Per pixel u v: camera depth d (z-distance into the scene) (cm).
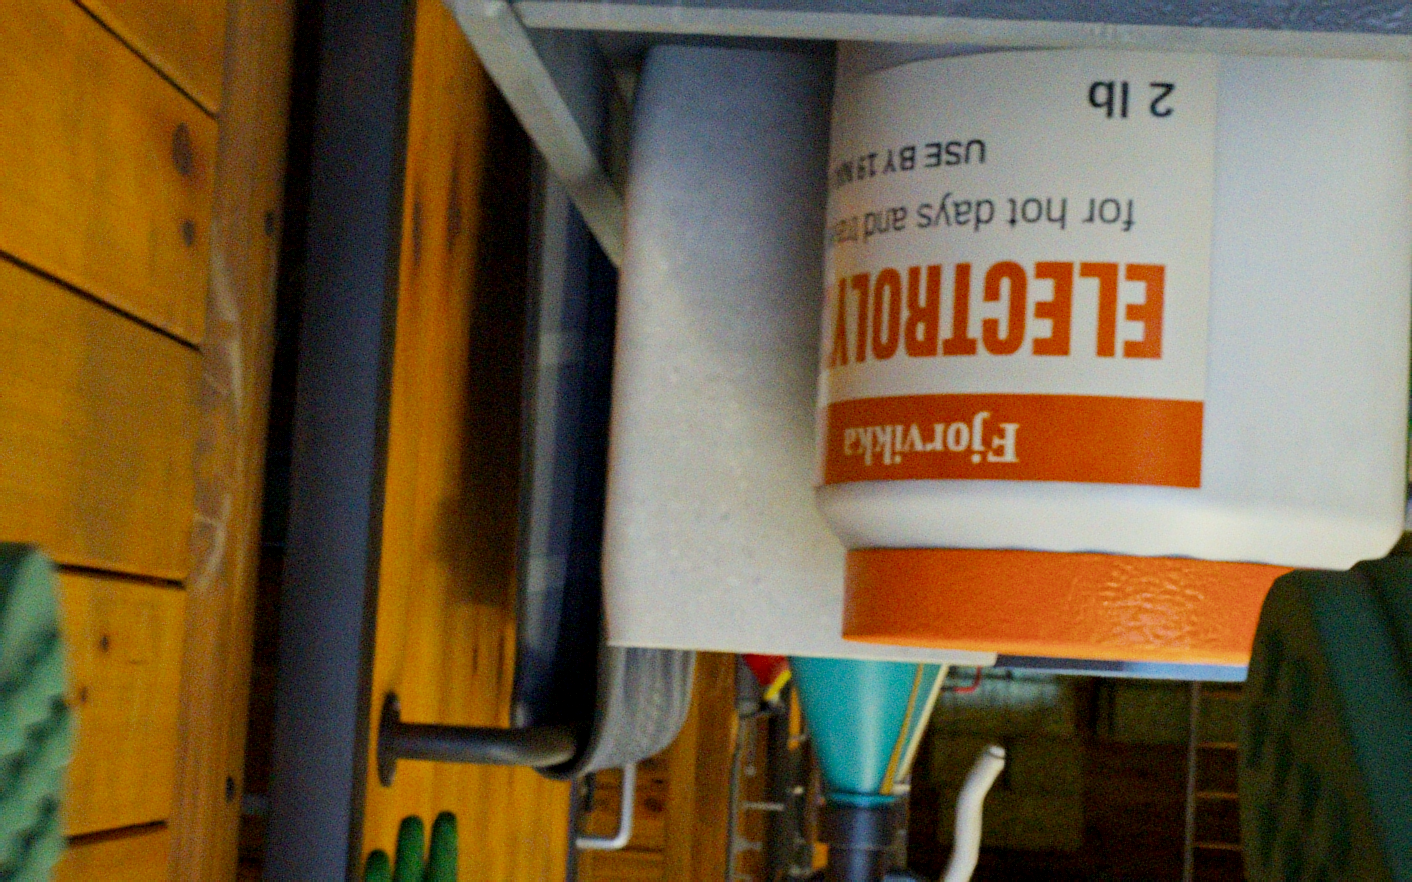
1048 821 1829.0
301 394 168.0
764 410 77.4
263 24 164.8
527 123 72.1
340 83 169.5
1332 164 64.2
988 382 63.5
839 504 67.1
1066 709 1831.8
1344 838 11.4
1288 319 63.4
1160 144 62.9
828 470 67.4
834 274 68.2
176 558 158.8
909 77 65.8
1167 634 62.9
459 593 207.3
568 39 71.0
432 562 194.5
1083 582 63.1
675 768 678.2
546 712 205.5
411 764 190.0
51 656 12.5
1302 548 64.0
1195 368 62.6
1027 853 1947.2
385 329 168.9
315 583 167.0
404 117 171.6
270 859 165.7
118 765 148.9
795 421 77.4
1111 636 62.9
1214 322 62.8
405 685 186.3
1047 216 63.3
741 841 732.2
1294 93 63.8
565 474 201.8
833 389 67.5
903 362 65.0
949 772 1840.3
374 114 169.2
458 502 204.7
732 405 77.3
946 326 64.2
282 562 378.6
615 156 83.4
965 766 1840.6
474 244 206.1
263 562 378.8
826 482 67.5
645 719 231.8
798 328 77.6
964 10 59.5
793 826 970.0
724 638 76.9
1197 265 62.8
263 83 165.2
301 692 166.5
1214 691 1827.9
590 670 227.8
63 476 136.6
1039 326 63.1
